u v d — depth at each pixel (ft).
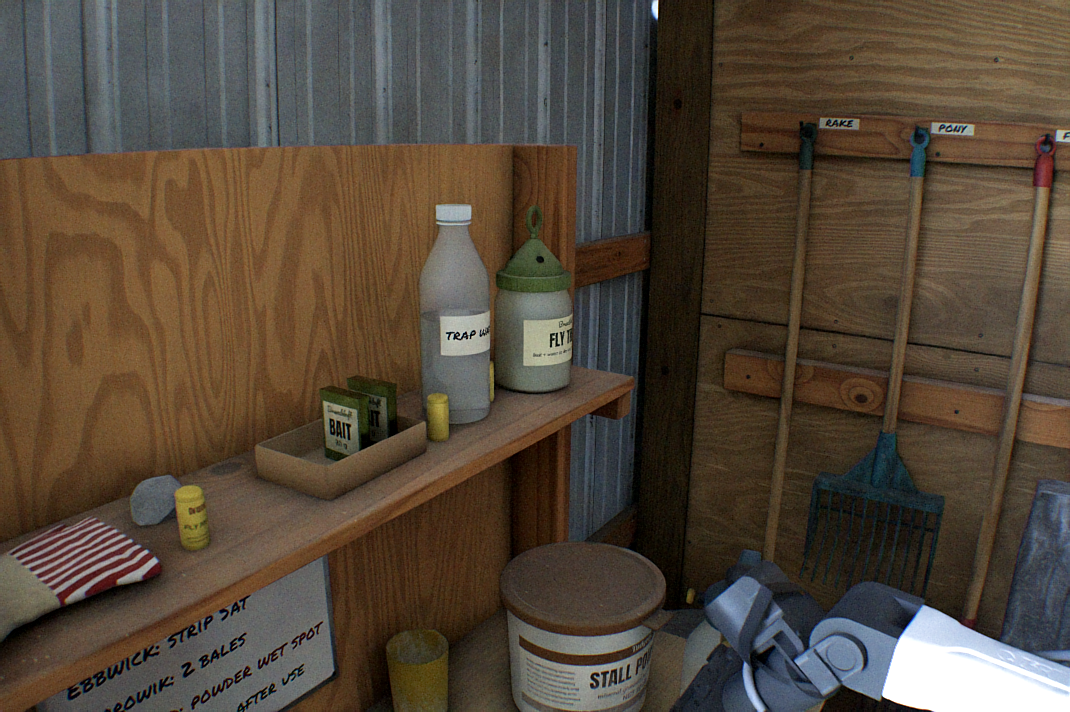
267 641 2.921
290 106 3.455
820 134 5.458
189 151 2.391
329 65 3.605
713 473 6.603
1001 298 5.132
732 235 6.105
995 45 4.812
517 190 3.879
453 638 4.027
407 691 3.342
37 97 2.510
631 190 6.372
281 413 2.877
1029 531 5.030
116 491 2.336
